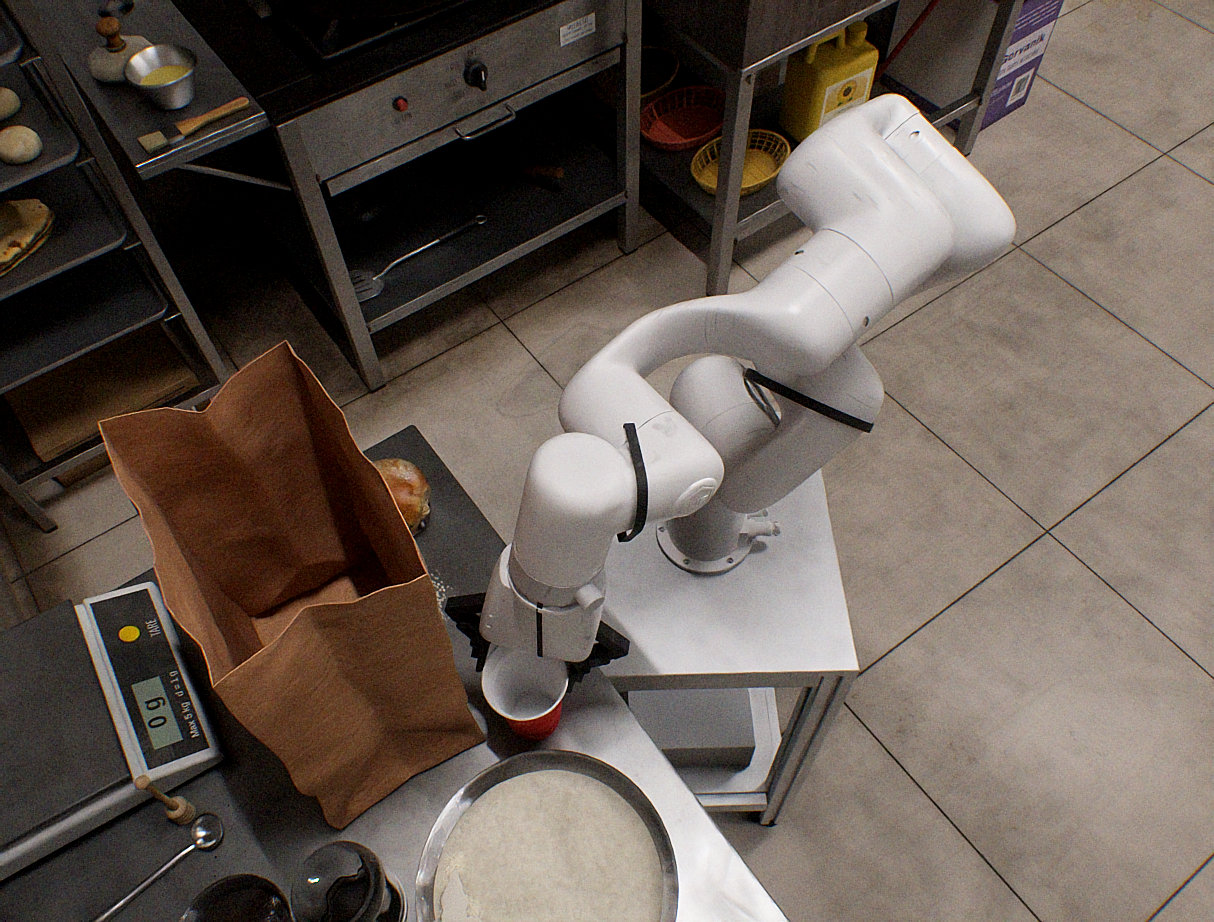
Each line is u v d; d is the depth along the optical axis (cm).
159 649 100.0
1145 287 244.8
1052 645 193.2
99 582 207.9
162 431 78.8
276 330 246.3
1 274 175.4
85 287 200.5
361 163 193.3
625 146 228.5
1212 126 278.2
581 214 235.0
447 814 89.8
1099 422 222.5
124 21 188.9
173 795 95.0
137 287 200.0
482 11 186.7
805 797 178.5
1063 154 273.3
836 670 115.9
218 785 95.4
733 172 213.4
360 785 91.4
